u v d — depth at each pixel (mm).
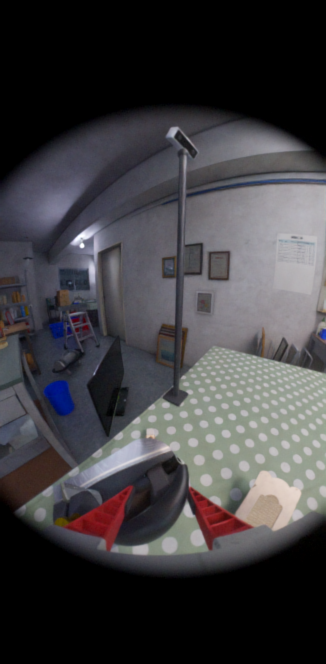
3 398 310
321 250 851
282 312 1259
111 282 2813
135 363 2197
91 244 4501
